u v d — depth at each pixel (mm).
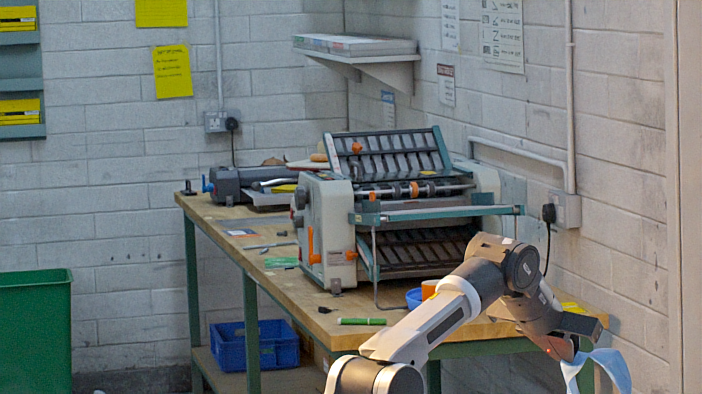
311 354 7115
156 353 7563
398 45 6377
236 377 6839
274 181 6009
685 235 4180
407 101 6617
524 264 2145
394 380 1975
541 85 5106
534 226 5250
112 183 7444
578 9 4765
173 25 7419
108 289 7490
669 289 4243
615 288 4629
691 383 4225
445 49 6065
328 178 4957
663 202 4277
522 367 5452
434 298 2098
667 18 4150
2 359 7075
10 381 7095
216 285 7585
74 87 7368
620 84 4501
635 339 4513
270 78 7533
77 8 7335
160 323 7553
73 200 7419
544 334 2244
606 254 4679
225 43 7481
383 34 6918
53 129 7370
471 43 5761
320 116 7596
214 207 6855
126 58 7399
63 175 7399
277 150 7574
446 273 5002
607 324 4540
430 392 6075
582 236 4851
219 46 7454
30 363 7099
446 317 2068
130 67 7407
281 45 7528
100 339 7507
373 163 5248
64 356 7121
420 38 6379
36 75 7327
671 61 4143
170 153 7481
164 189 7493
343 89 7604
